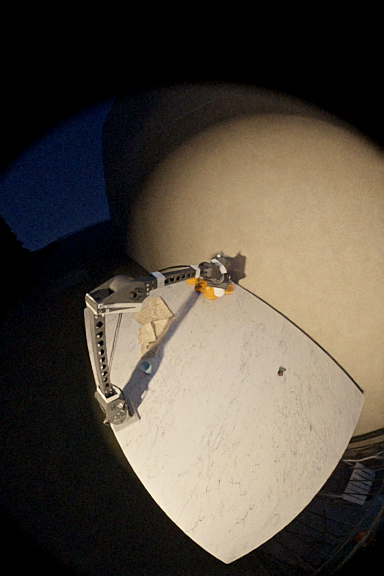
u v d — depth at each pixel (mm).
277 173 415
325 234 491
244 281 1204
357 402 567
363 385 642
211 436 539
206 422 576
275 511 306
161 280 398
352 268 469
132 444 498
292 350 804
